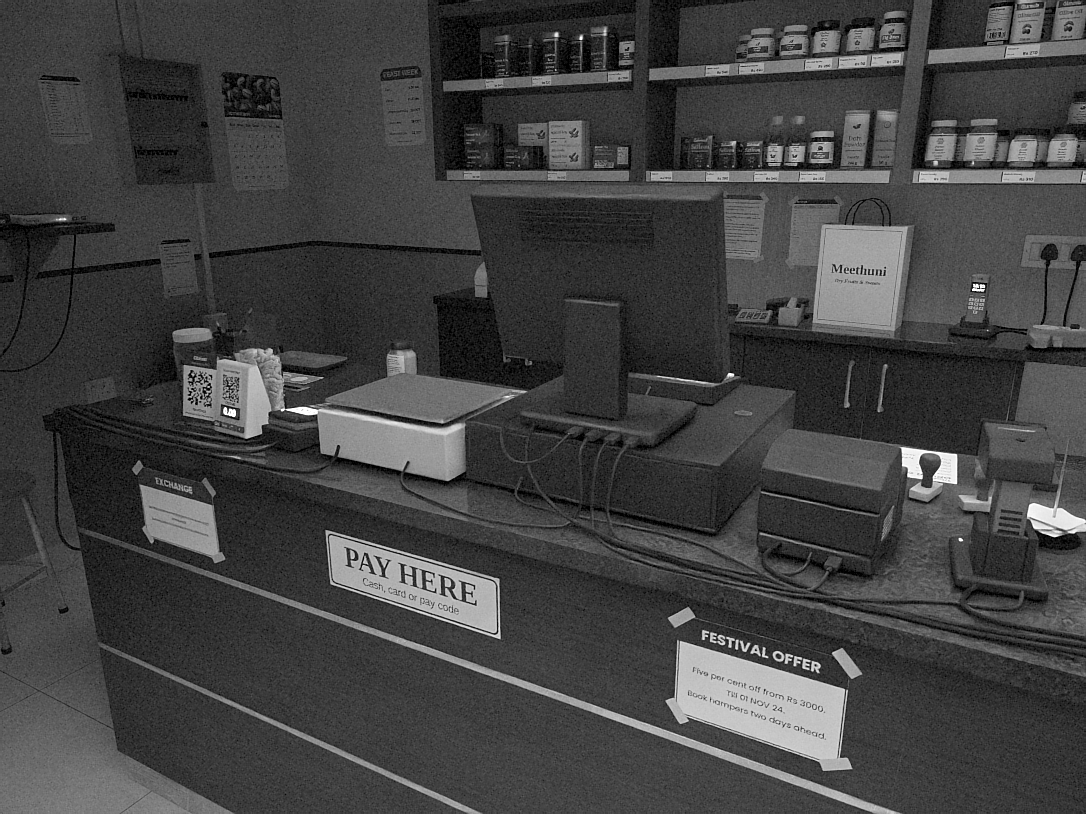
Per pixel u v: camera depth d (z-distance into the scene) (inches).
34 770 77.77
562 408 48.77
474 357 122.78
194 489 59.28
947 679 35.60
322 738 59.40
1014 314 96.03
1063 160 83.57
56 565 114.79
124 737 74.23
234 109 129.59
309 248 147.30
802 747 39.92
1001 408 89.19
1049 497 48.92
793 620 37.63
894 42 88.04
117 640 70.43
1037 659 33.21
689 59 106.91
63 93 106.92
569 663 45.99
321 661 57.16
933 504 47.99
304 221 145.40
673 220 40.52
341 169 141.07
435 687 52.02
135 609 67.67
